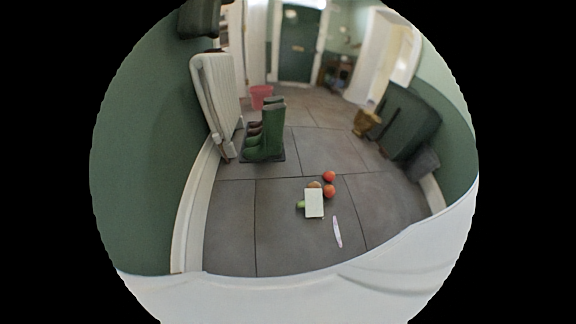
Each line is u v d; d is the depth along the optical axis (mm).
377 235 490
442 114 333
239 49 921
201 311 73
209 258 385
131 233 97
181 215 331
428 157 517
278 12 913
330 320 72
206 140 571
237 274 365
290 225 529
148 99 154
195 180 456
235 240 460
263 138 634
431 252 78
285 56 1877
